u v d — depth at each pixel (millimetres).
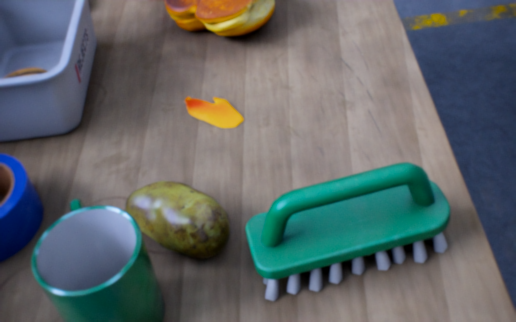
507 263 1466
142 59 799
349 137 661
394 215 528
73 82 695
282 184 625
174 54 799
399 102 690
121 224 505
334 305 525
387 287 531
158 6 884
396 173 499
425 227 516
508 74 1928
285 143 665
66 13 814
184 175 648
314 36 793
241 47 794
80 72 728
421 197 522
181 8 797
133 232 497
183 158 666
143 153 678
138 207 575
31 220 605
